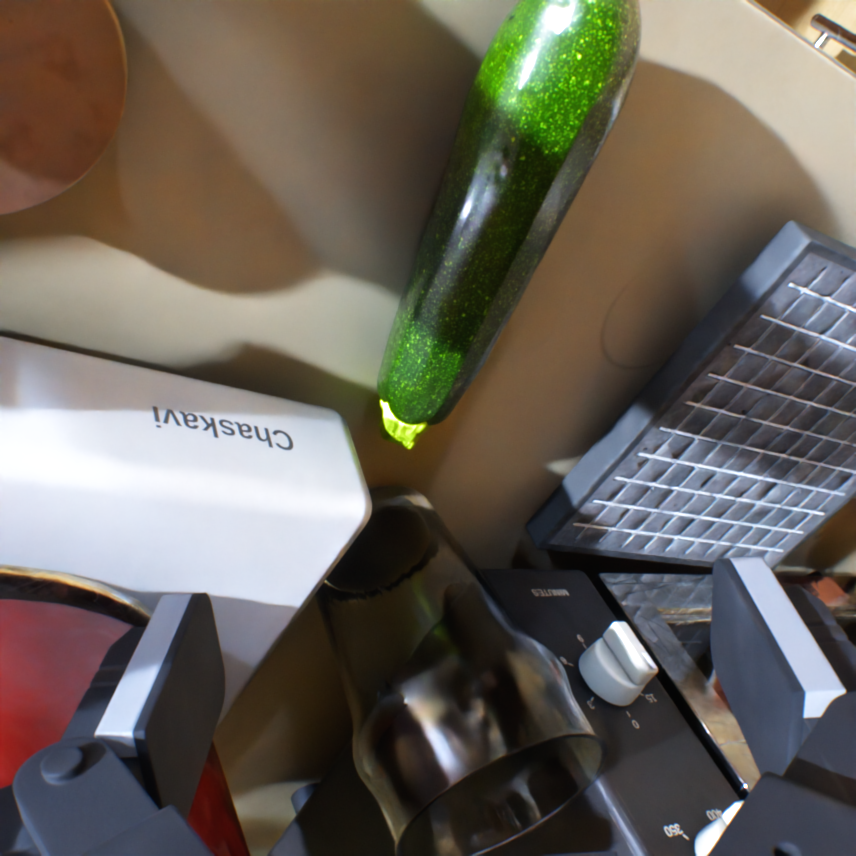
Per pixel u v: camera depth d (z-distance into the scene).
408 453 0.427
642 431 0.449
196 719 0.148
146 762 0.127
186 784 0.141
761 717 0.136
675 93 0.350
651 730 0.426
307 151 0.304
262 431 0.331
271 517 0.321
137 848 0.099
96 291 0.307
